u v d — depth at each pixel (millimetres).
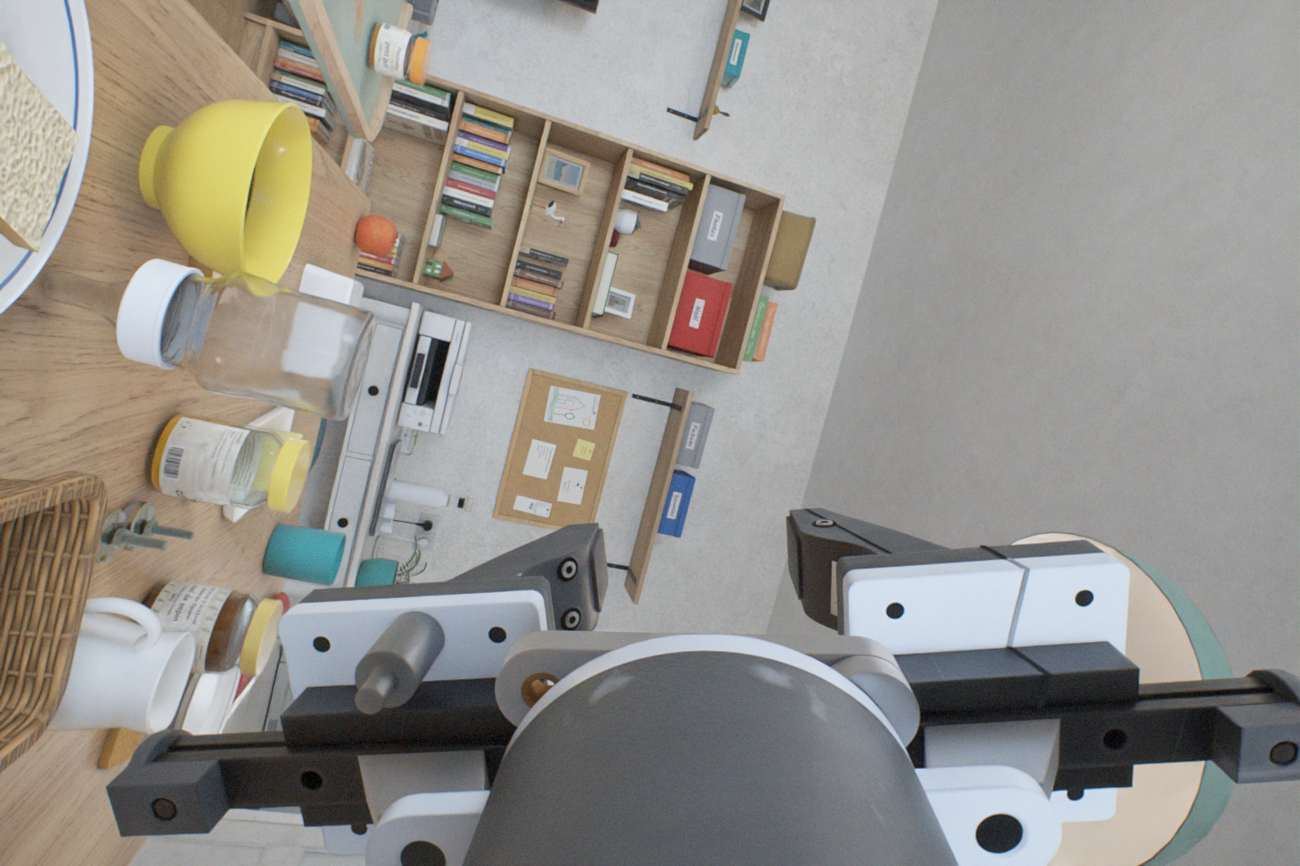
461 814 88
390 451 2360
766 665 81
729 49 2746
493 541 2925
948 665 106
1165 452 1606
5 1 294
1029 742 97
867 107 3087
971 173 2575
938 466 2370
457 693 110
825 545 158
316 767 106
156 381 545
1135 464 1671
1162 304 1702
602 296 2620
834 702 78
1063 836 836
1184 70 1796
